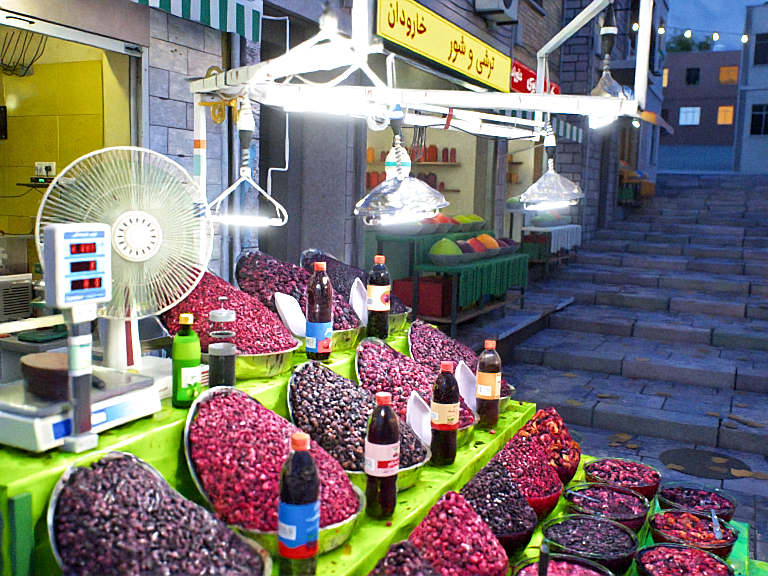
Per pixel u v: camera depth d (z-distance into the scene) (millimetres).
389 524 1910
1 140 5095
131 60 4176
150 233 1957
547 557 1672
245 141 1949
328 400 2171
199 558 1429
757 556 3899
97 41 3845
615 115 2023
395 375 2538
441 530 1813
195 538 1465
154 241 1965
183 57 4427
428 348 2940
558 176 3009
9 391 1661
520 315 8208
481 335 6964
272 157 6313
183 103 4455
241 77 1883
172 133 4392
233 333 2071
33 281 4923
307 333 2465
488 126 2938
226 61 4969
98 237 1554
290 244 6369
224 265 4992
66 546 1415
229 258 5161
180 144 4460
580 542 2130
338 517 1756
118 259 1929
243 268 2724
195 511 1545
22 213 5070
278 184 6312
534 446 2358
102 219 1897
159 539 1433
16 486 1411
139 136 4256
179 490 1828
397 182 2314
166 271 2011
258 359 2200
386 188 2289
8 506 1399
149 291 2001
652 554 2278
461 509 1842
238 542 1545
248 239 5141
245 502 1714
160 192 1978
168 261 2006
